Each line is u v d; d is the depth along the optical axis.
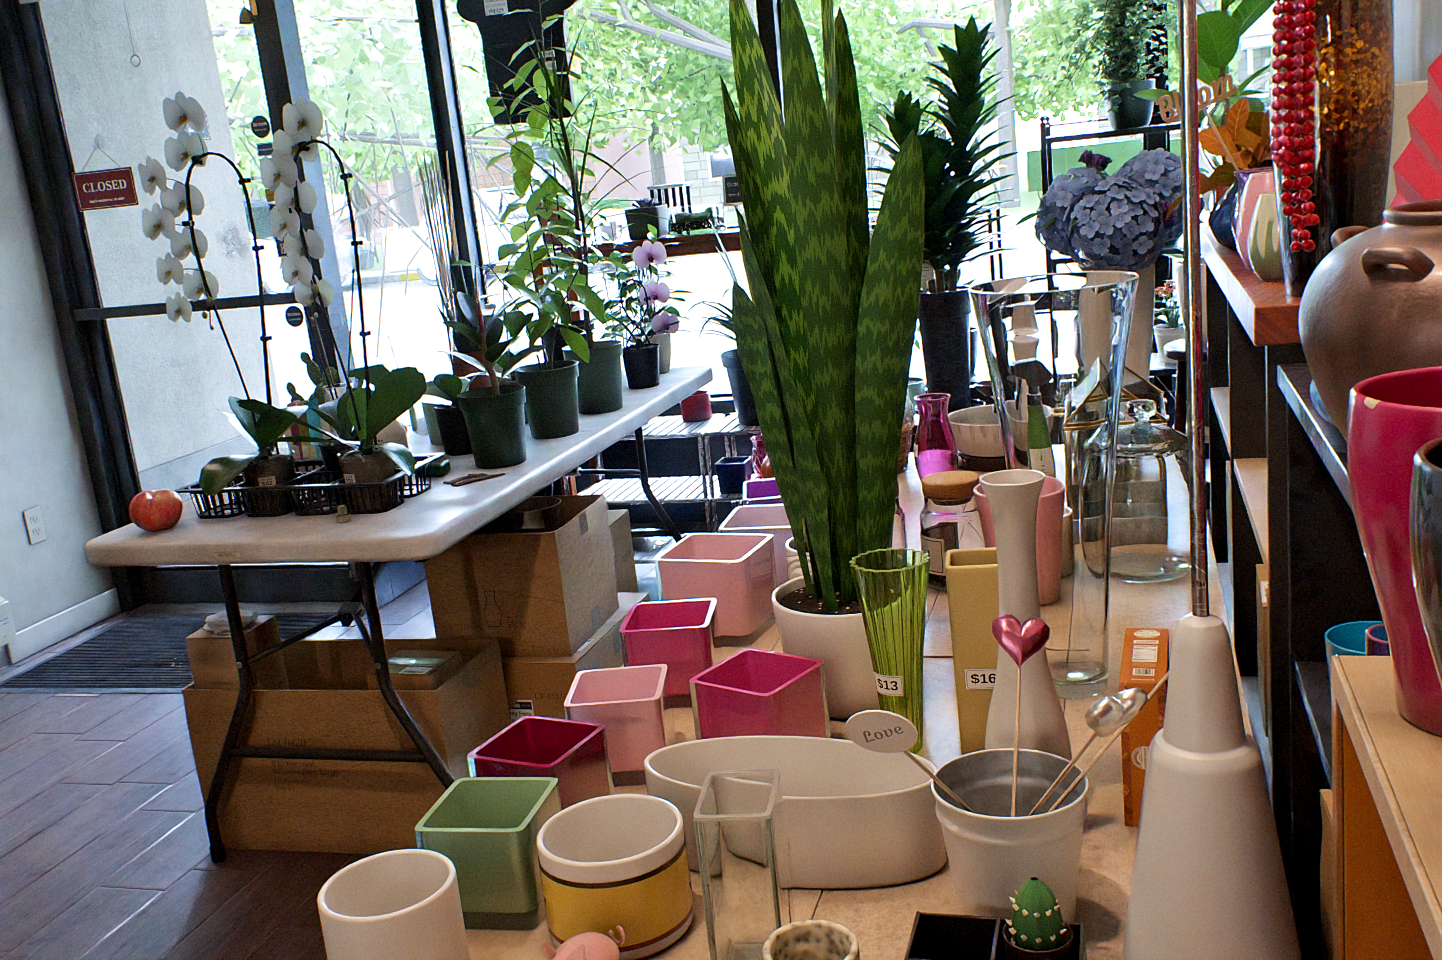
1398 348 0.779
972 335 4.448
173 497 2.655
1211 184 2.049
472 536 3.011
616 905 1.008
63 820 3.169
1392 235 0.816
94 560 2.618
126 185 4.445
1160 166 2.223
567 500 3.292
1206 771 0.822
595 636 3.137
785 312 1.400
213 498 2.709
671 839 1.029
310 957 2.479
